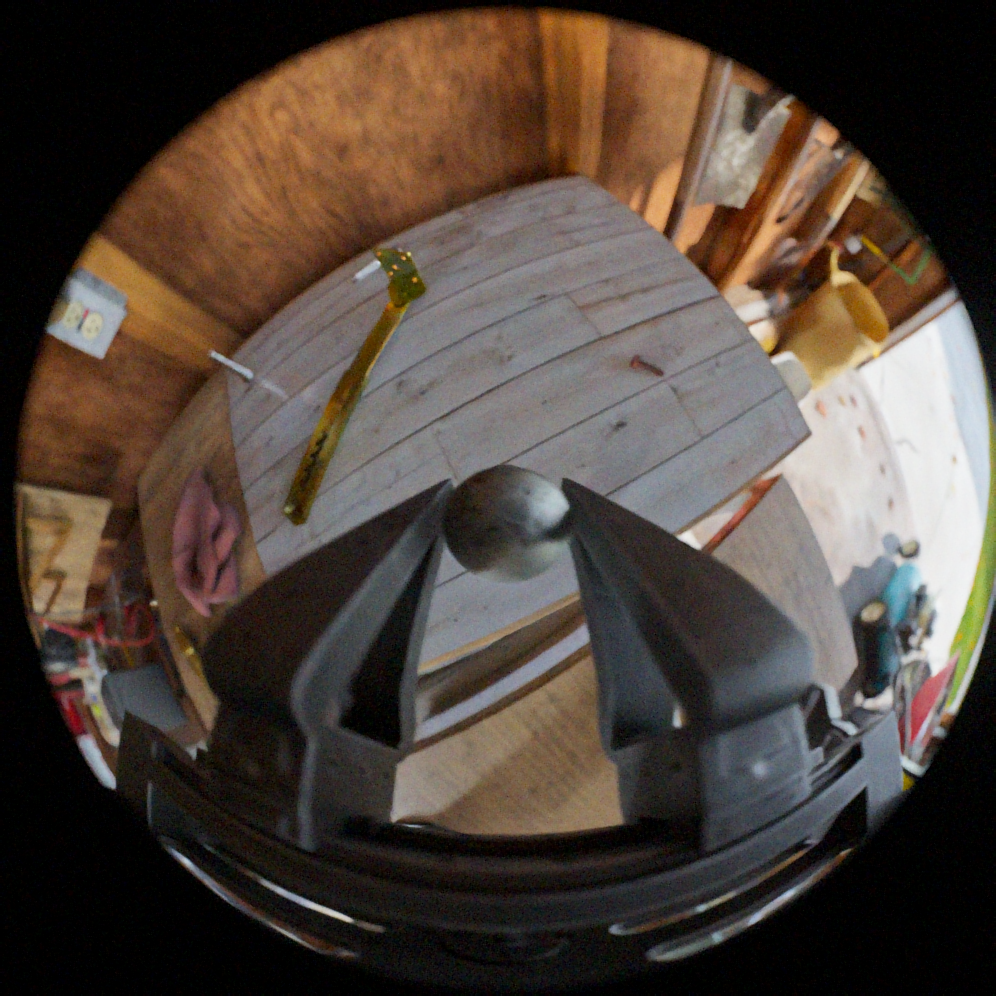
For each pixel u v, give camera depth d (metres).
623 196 0.435
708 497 0.236
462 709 0.781
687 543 0.056
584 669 0.391
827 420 0.984
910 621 0.559
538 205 0.283
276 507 0.270
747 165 0.219
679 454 0.242
